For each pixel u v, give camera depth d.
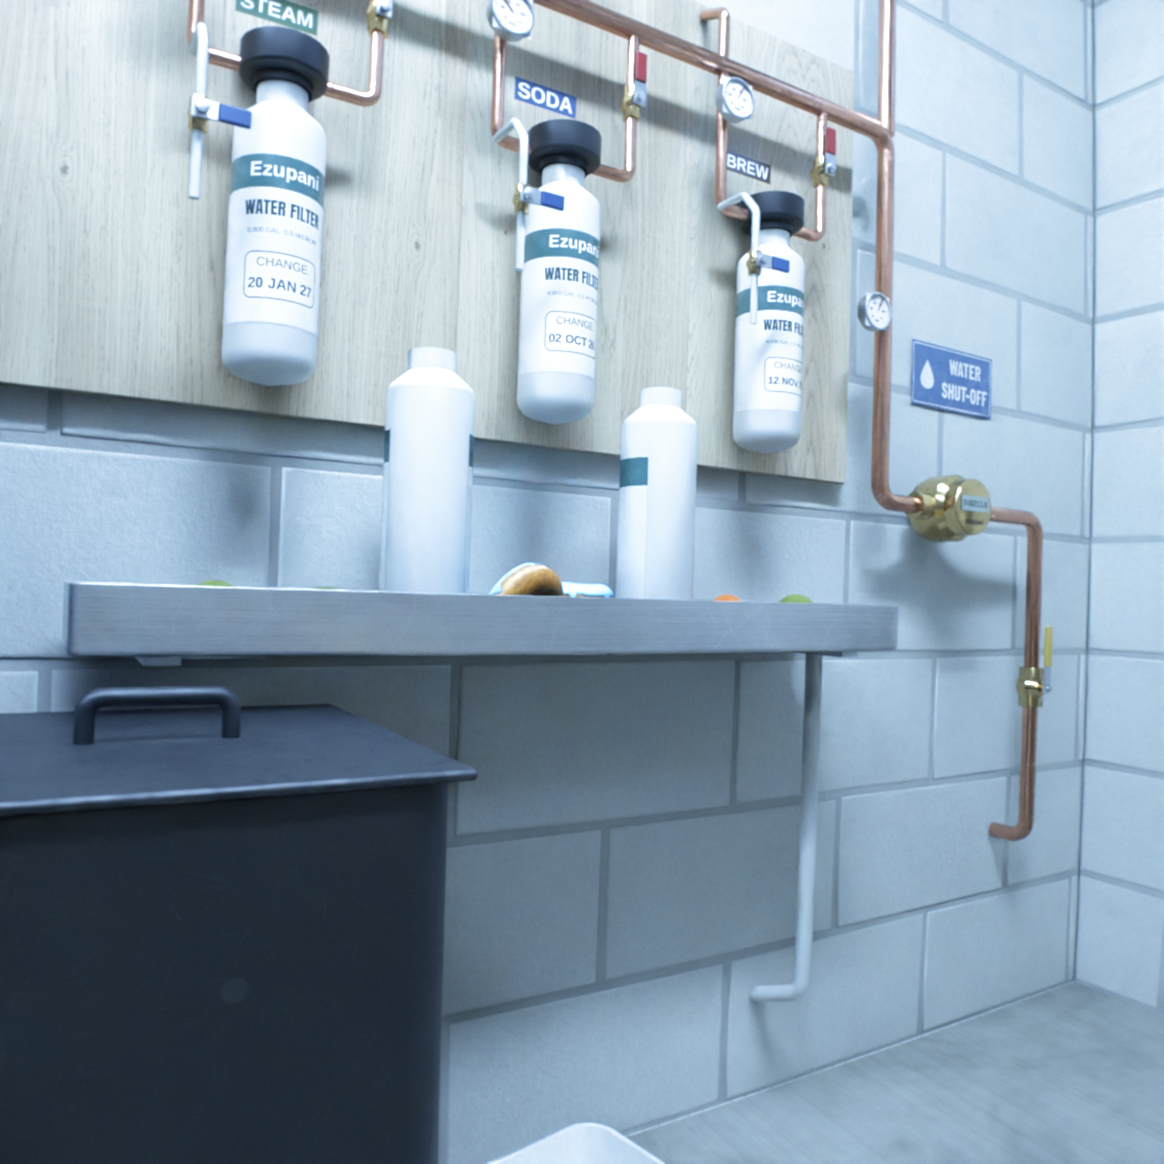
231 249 0.915
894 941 1.556
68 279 0.900
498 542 1.169
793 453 1.398
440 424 0.944
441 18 1.100
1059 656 1.797
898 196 1.550
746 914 1.385
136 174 0.930
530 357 1.087
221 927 0.526
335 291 1.038
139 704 0.652
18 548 0.898
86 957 0.489
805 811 1.302
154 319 0.941
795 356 1.262
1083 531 1.839
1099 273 1.846
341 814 0.562
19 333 0.878
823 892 1.468
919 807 1.584
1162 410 1.731
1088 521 1.844
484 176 1.132
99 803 0.488
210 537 0.991
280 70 0.923
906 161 1.561
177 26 0.948
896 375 1.547
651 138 1.260
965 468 1.642
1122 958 1.757
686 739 1.323
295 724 0.762
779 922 1.420
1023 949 1.747
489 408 1.138
